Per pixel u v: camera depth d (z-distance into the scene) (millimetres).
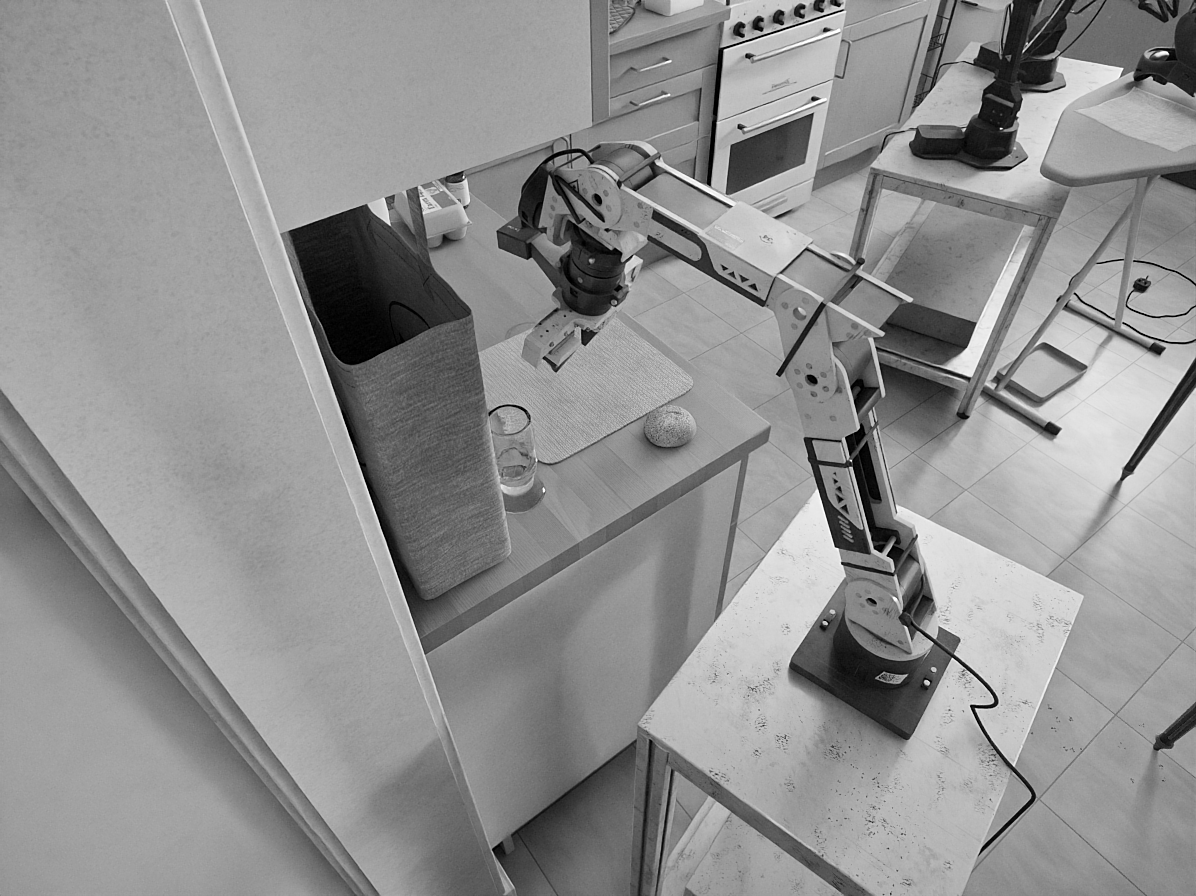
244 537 549
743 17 2546
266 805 847
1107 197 3386
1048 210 1953
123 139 367
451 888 1185
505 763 1289
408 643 762
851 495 722
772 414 2489
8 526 493
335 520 593
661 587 1264
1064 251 3103
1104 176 1753
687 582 1315
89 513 477
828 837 764
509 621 1035
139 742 674
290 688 676
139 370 435
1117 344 2703
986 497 2241
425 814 982
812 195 3436
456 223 1501
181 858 808
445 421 795
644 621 1300
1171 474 2291
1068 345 2703
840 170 3495
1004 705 855
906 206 3359
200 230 412
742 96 2732
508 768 1308
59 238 374
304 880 996
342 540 610
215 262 426
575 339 850
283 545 575
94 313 403
